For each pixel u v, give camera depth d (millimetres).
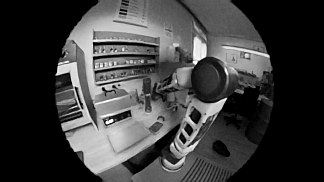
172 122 612
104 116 443
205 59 164
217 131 1379
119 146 355
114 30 571
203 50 2237
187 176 336
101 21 436
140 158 897
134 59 847
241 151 758
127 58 782
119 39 608
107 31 521
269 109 608
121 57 729
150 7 716
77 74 267
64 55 179
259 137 696
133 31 720
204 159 451
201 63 176
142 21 736
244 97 1073
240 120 1437
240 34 1491
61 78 314
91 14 329
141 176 331
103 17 429
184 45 1485
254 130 845
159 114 709
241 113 1198
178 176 344
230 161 678
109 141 355
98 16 389
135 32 742
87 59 481
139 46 837
